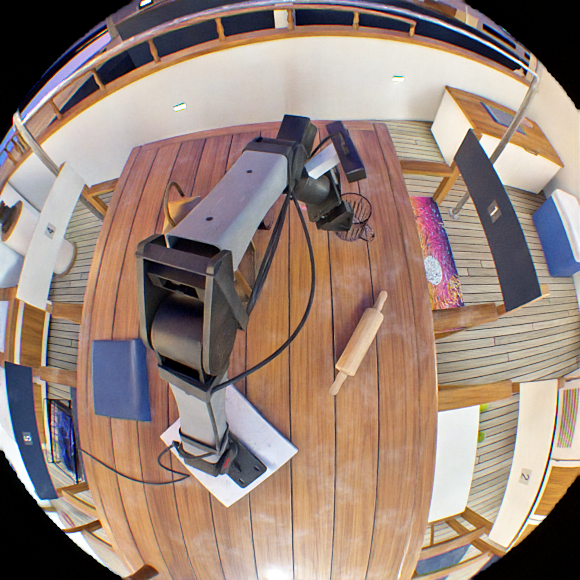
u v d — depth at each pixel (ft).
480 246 4.664
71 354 4.297
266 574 1.257
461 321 2.113
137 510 1.437
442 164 2.649
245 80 4.246
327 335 1.862
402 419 1.660
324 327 1.879
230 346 0.893
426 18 1.283
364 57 3.983
